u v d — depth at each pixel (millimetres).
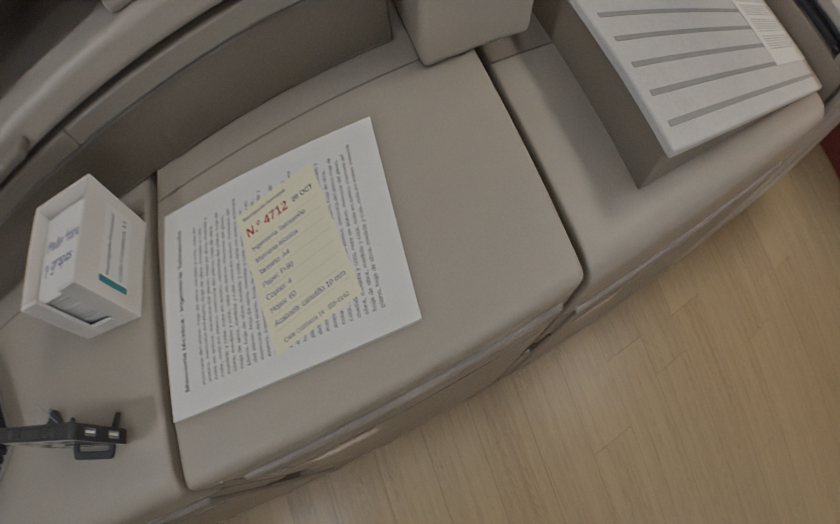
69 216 294
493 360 480
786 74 500
